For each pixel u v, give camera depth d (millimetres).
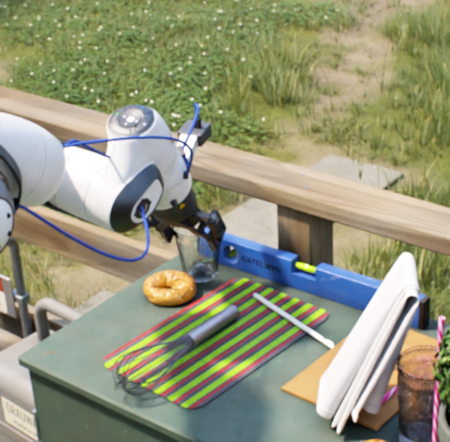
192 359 1753
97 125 2180
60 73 6493
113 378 1644
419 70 6172
